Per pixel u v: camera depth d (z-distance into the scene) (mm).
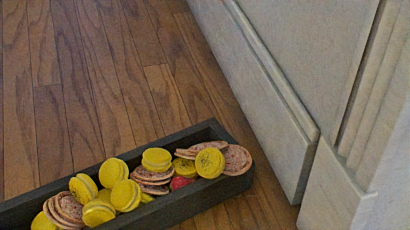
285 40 800
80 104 992
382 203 662
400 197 666
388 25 519
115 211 739
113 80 1052
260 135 925
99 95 1015
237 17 963
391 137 545
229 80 1053
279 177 867
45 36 1155
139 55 1121
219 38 1075
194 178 832
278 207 834
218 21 1063
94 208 714
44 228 720
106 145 915
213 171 767
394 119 530
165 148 846
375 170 581
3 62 1076
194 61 1116
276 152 862
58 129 938
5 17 1204
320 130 732
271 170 893
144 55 1122
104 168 769
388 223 705
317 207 722
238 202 837
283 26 799
